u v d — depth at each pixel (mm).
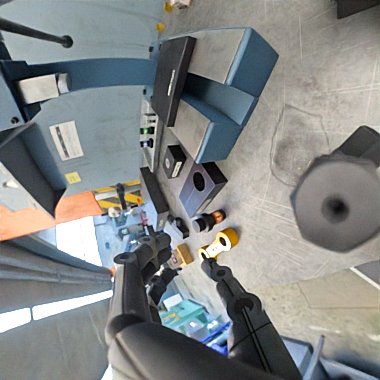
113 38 229
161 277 109
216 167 225
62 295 1203
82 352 785
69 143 435
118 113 475
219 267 98
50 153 400
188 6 132
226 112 165
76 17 128
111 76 181
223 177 215
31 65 65
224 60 87
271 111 120
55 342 572
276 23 62
